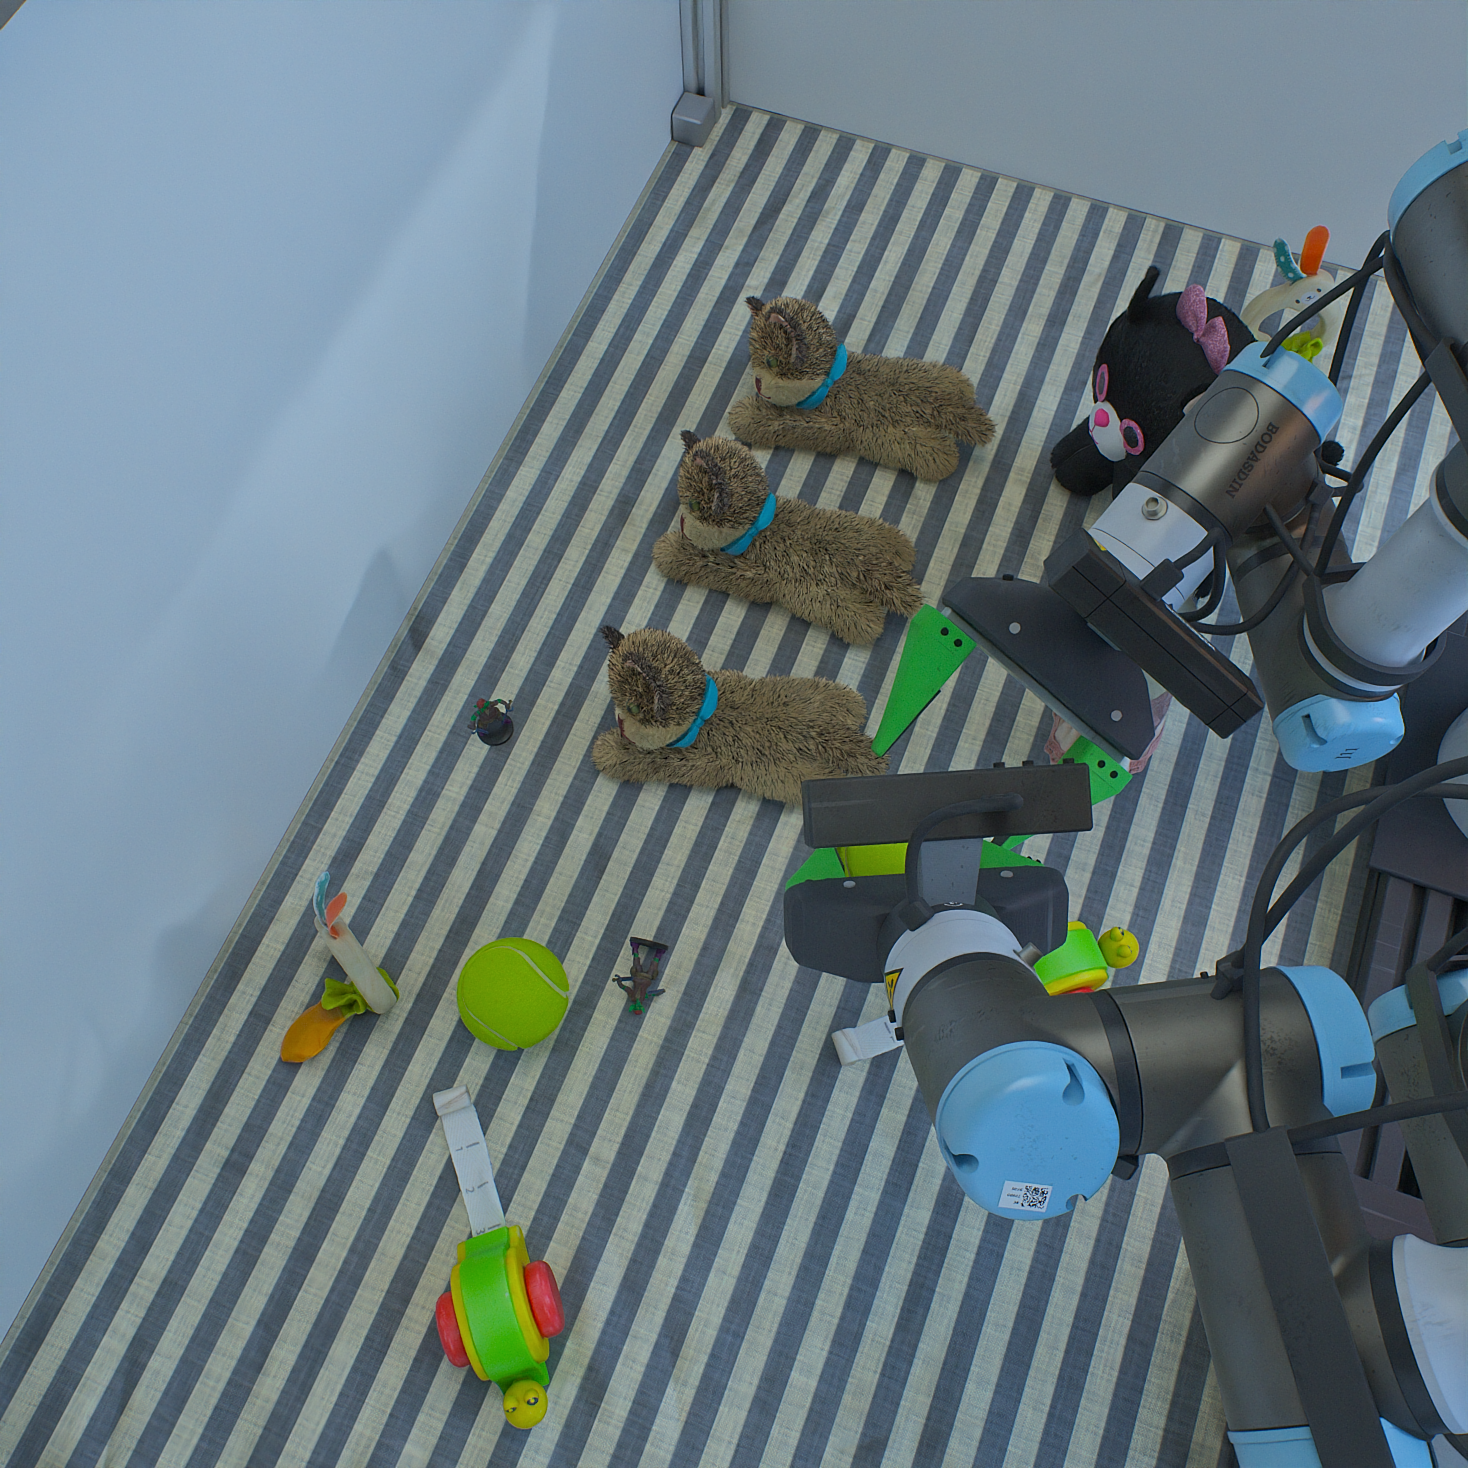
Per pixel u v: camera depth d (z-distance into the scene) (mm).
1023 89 1099
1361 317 1108
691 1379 801
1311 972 545
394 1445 789
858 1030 880
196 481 713
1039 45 1061
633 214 1164
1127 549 737
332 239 757
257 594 806
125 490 662
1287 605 772
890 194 1168
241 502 759
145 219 613
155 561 703
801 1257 827
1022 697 975
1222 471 728
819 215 1160
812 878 712
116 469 651
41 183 550
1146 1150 533
